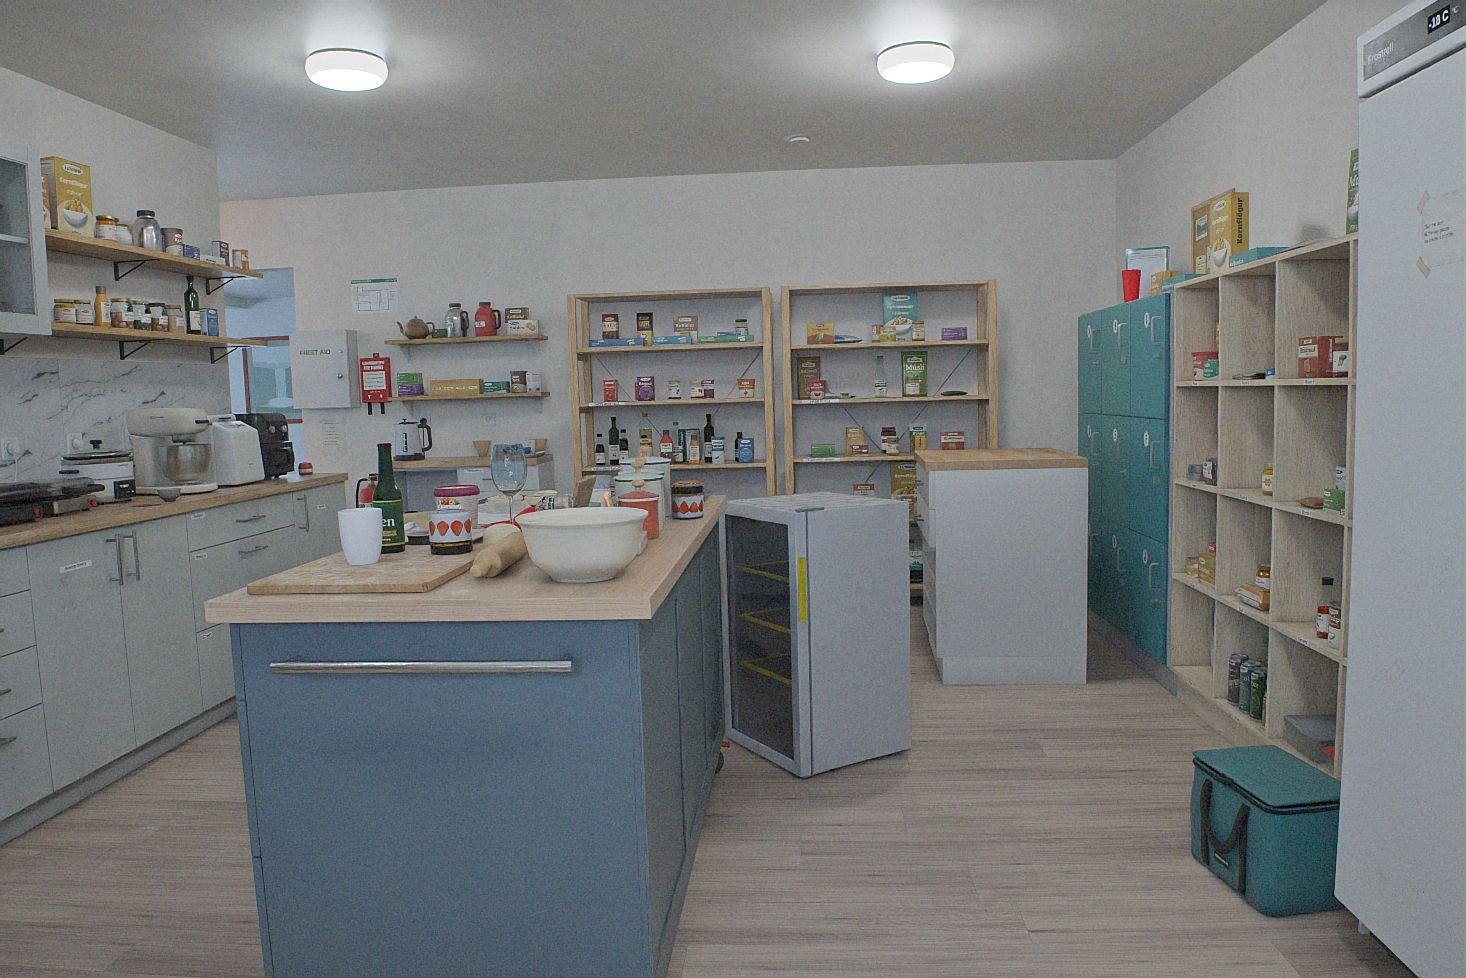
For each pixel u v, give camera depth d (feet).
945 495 13.541
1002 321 19.139
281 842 5.857
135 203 13.987
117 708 10.678
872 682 10.886
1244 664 10.704
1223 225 11.600
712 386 18.910
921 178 18.977
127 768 11.084
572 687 5.638
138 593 11.102
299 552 14.808
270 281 32.884
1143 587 13.538
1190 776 10.230
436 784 5.752
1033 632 13.595
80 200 12.179
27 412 11.863
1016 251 18.992
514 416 19.955
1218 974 6.724
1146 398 13.245
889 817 9.546
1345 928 7.195
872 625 10.830
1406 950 6.015
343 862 5.842
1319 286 9.484
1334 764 8.615
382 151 16.549
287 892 5.888
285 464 15.255
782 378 19.528
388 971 5.894
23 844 9.240
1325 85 10.962
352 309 19.959
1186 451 12.396
